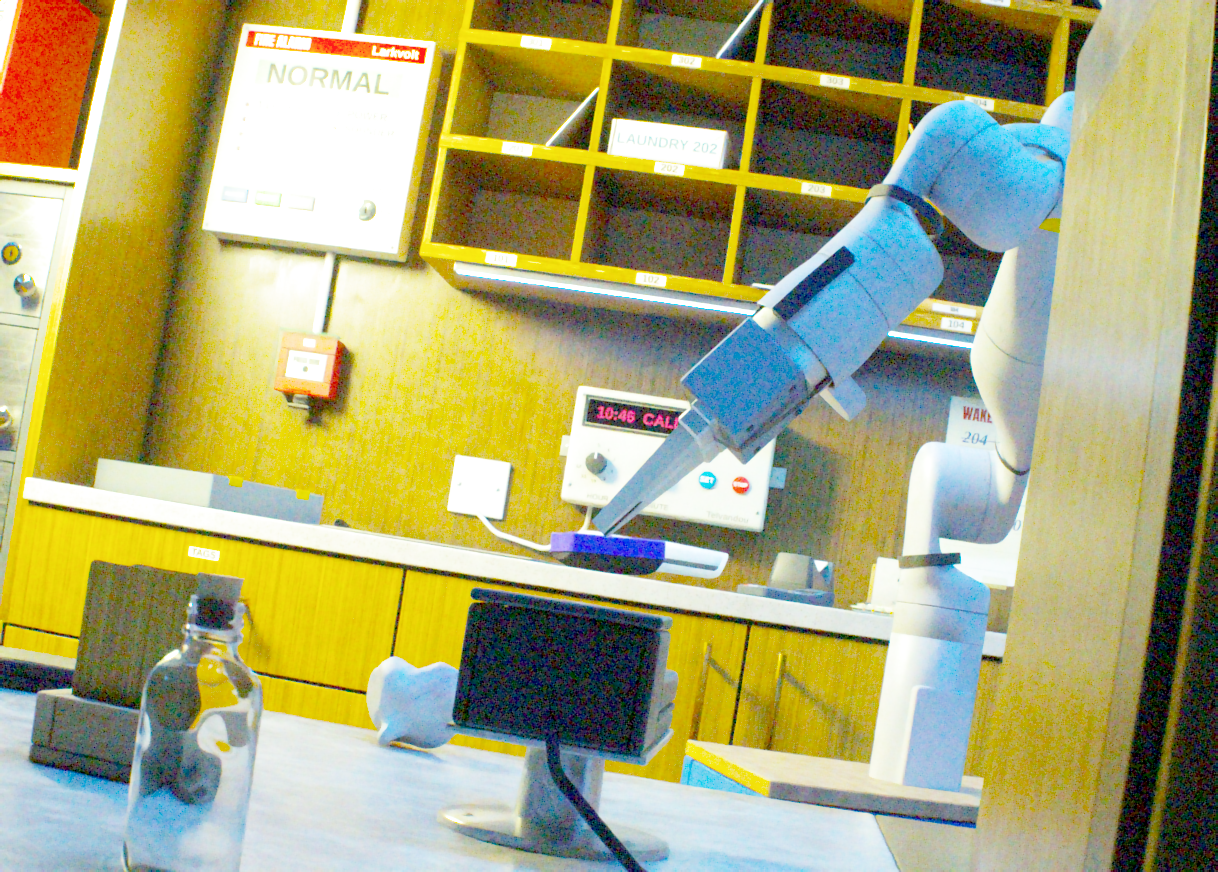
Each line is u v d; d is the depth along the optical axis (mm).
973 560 2669
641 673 741
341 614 2321
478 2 2581
